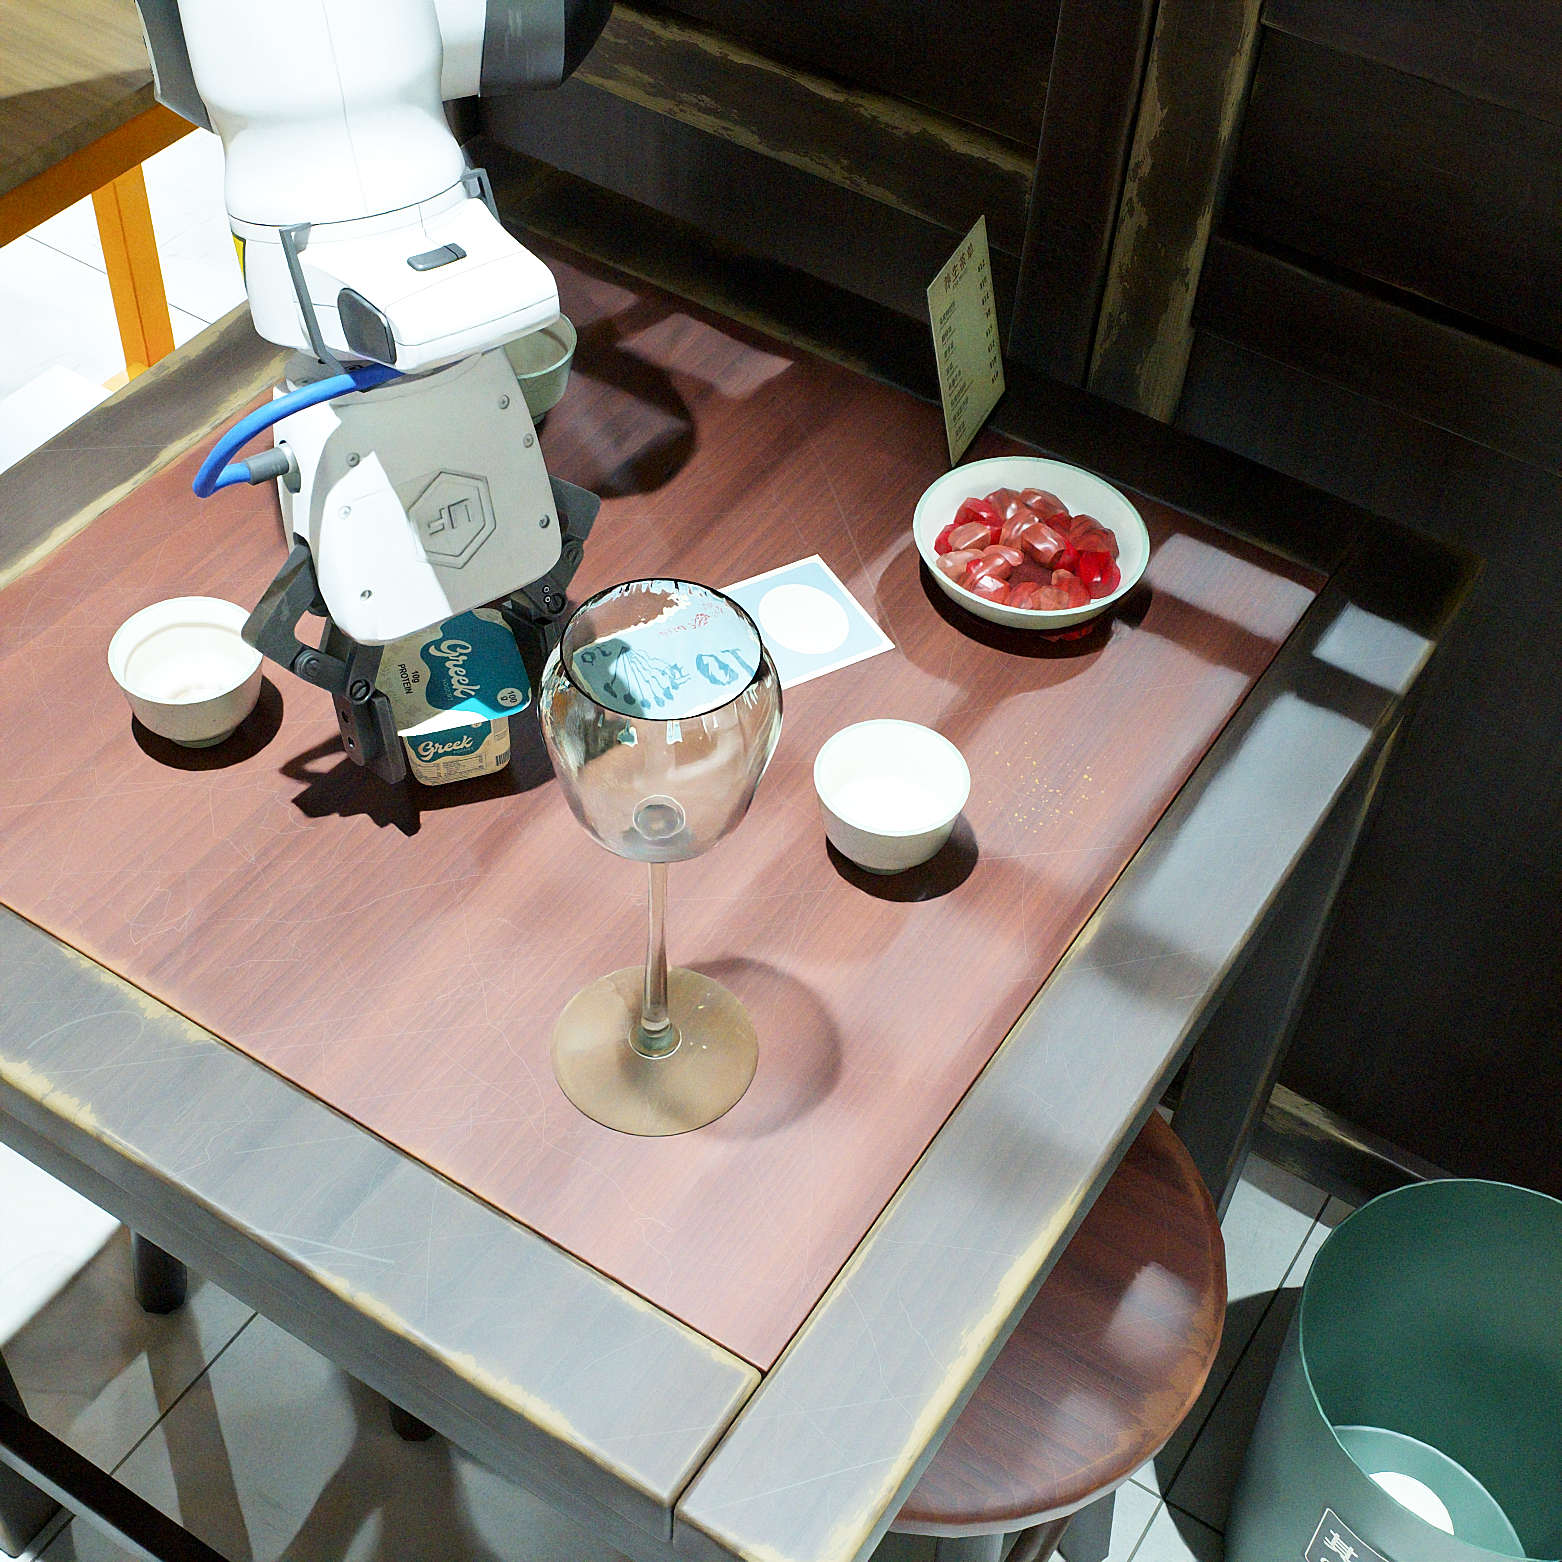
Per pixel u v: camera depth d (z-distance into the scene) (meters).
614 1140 0.842
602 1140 0.842
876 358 1.169
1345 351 1.172
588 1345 0.784
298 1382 1.550
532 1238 0.811
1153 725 1.003
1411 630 1.052
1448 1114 1.525
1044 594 1.019
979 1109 0.859
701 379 1.150
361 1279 0.796
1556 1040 1.424
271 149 0.774
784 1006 0.888
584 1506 0.846
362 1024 0.871
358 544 0.844
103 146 1.350
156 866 0.918
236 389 1.123
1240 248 1.169
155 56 0.812
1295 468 1.257
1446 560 1.087
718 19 1.283
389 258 0.784
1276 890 0.942
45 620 1.009
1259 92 1.124
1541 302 1.111
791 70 1.260
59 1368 1.548
